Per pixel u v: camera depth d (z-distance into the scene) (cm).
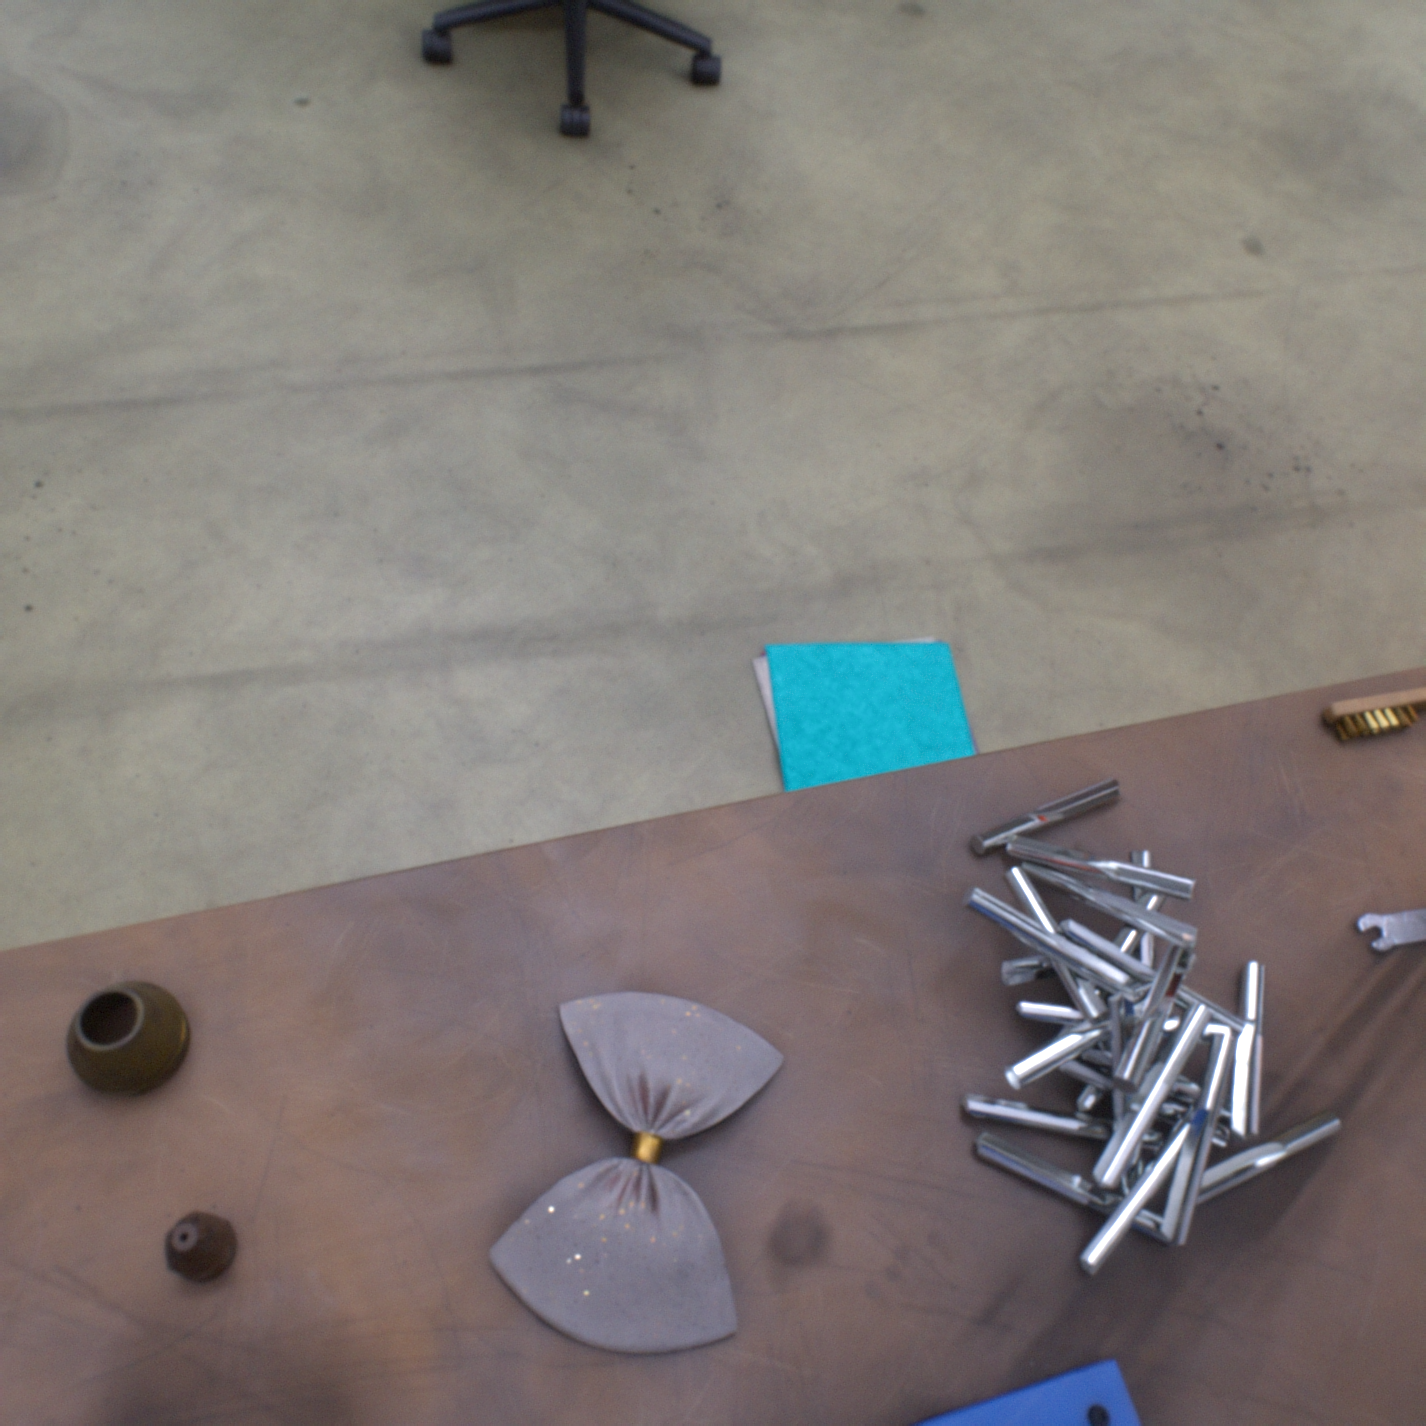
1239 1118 49.6
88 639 156.3
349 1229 44.9
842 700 165.3
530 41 230.9
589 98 224.6
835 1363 44.7
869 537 181.3
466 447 180.0
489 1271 44.8
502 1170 46.6
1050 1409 43.8
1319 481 198.8
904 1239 47.2
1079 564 183.7
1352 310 221.8
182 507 168.3
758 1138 48.4
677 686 163.9
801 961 52.2
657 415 188.1
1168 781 59.2
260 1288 43.6
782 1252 46.4
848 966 52.4
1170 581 184.2
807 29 244.4
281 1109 46.7
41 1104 45.8
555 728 158.3
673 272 204.5
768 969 51.8
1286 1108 51.7
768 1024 50.7
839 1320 45.5
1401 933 56.2
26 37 212.6
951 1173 48.6
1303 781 60.2
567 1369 43.6
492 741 156.2
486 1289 44.5
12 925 137.3
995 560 182.1
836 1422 43.8
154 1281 43.4
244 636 159.4
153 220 194.9
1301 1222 49.4
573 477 179.8
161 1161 45.3
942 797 57.1
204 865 143.5
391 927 50.7
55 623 156.9
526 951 50.9
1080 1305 46.8
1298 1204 49.8
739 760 159.4
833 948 52.7
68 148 200.6
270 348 184.7
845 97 234.7
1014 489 189.7
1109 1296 47.1
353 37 224.7
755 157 222.2
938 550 181.7
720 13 243.3
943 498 187.0
